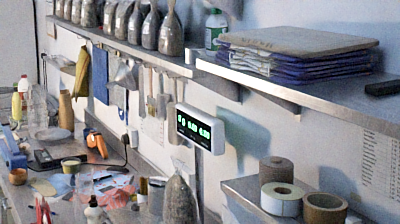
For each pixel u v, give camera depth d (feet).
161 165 7.318
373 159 3.784
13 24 13.972
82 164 8.351
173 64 4.970
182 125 5.708
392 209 3.663
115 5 6.829
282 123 4.730
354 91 3.144
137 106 7.970
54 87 13.025
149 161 7.619
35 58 14.307
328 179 4.238
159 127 7.260
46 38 13.399
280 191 4.125
